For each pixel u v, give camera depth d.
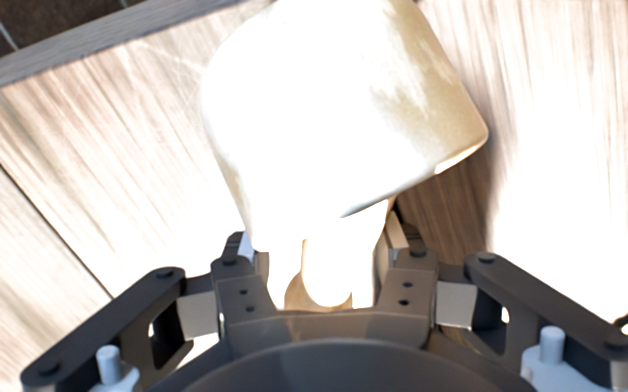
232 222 0.286
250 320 0.129
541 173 0.244
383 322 0.120
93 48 0.233
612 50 0.205
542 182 0.247
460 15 0.204
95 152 0.267
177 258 0.309
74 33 0.265
